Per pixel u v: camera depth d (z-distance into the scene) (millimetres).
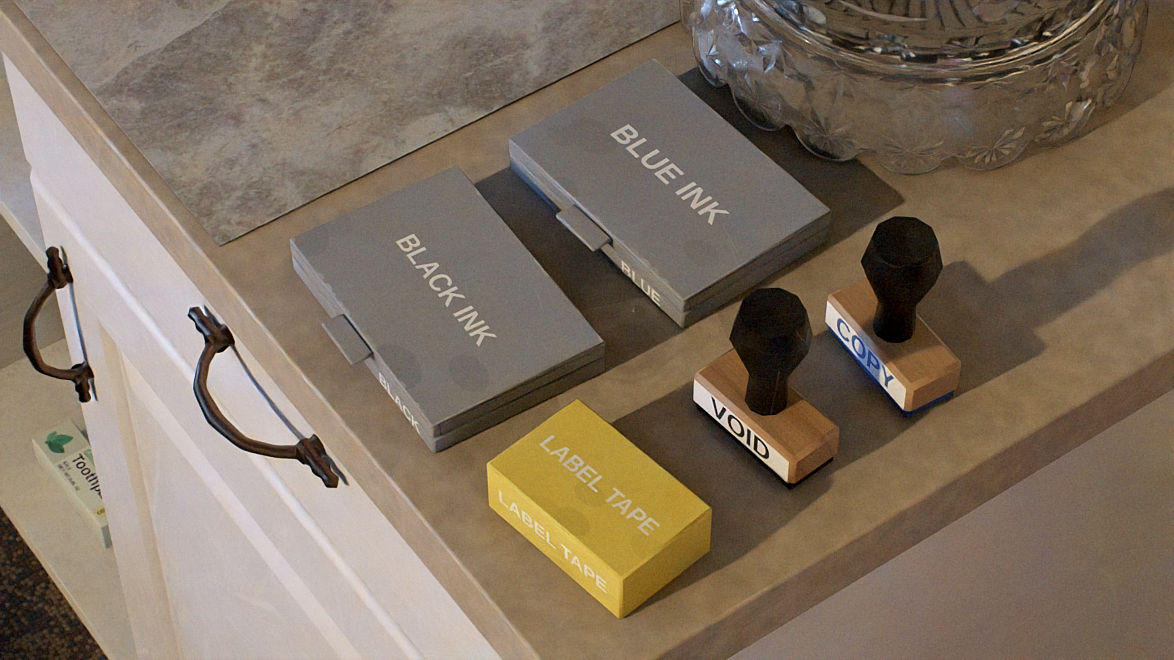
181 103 1127
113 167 1123
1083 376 1031
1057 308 1054
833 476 1000
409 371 1010
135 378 1394
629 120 1097
